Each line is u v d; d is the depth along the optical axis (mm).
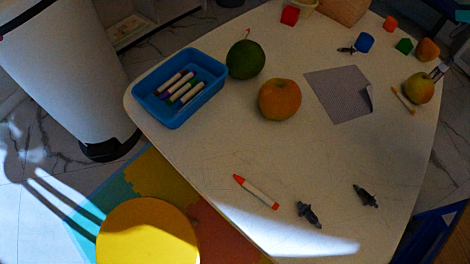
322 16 535
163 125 348
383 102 386
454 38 1373
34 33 353
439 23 1215
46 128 912
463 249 383
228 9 1418
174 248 436
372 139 342
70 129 679
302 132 346
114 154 846
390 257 244
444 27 1396
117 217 462
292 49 450
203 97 346
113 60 649
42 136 888
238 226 274
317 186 302
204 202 769
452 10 963
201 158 321
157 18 1158
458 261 369
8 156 822
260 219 279
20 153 835
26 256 605
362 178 307
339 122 357
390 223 270
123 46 1108
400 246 672
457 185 788
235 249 688
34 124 922
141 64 1125
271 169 314
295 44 460
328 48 460
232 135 341
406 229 705
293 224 275
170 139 335
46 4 337
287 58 434
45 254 624
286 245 261
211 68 387
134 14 1269
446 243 400
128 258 417
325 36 484
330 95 386
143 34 1161
